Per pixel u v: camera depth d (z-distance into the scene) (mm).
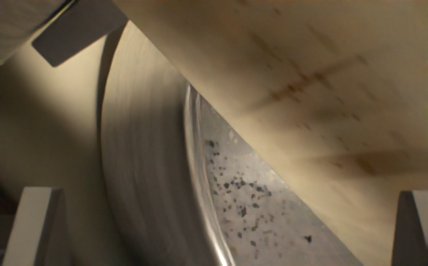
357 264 899
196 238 642
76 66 859
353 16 267
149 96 694
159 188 683
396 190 332
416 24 248
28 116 843
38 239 174
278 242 876
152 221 718
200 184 597
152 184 696
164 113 659
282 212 878
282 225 878
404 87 276
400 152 306
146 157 700
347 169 345
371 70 282
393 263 198
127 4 376
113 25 438
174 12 350
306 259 883
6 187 841
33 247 173
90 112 861
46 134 847
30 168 841
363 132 317
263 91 348
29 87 845
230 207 862
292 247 880
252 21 312
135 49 757
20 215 180
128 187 753
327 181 370
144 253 770
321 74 304
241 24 319
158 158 674
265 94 349
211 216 598
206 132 861
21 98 842
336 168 352
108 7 425
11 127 838
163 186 674
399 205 192
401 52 263
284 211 880
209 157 860
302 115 340
